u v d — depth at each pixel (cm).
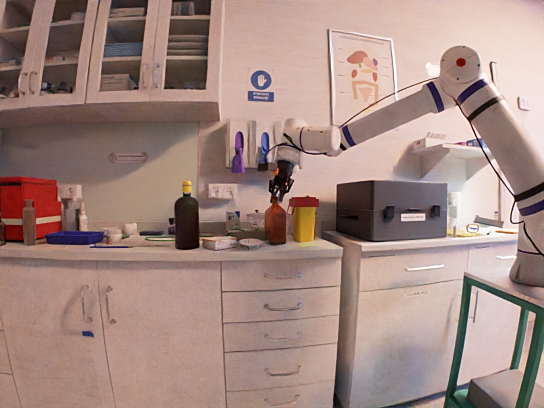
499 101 69.5
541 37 186.5
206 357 95.0
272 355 98.7
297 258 97.2
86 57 105.4
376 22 158.9
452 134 168.8
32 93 101.3
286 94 150.9
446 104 91.9
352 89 156.2
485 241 116.5
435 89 91.1
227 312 95.9
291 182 106.9
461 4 170.4
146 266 91.3
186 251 92.8
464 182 171.1
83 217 123.0
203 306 94.5
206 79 114.5
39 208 101.6
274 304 98.4
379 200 111.1
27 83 101.1
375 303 109.7
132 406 90.8
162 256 90.1
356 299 110.5
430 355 115.5
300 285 99.7
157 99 111.1
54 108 106.9
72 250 85.9
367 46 157.4
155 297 91.9
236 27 145.6
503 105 69.0
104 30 106.2
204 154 144.9
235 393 96.9
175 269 92.8
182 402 93.8
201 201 145.3
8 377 82.4
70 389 86.8
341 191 140.7
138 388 91.1
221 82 142.8
